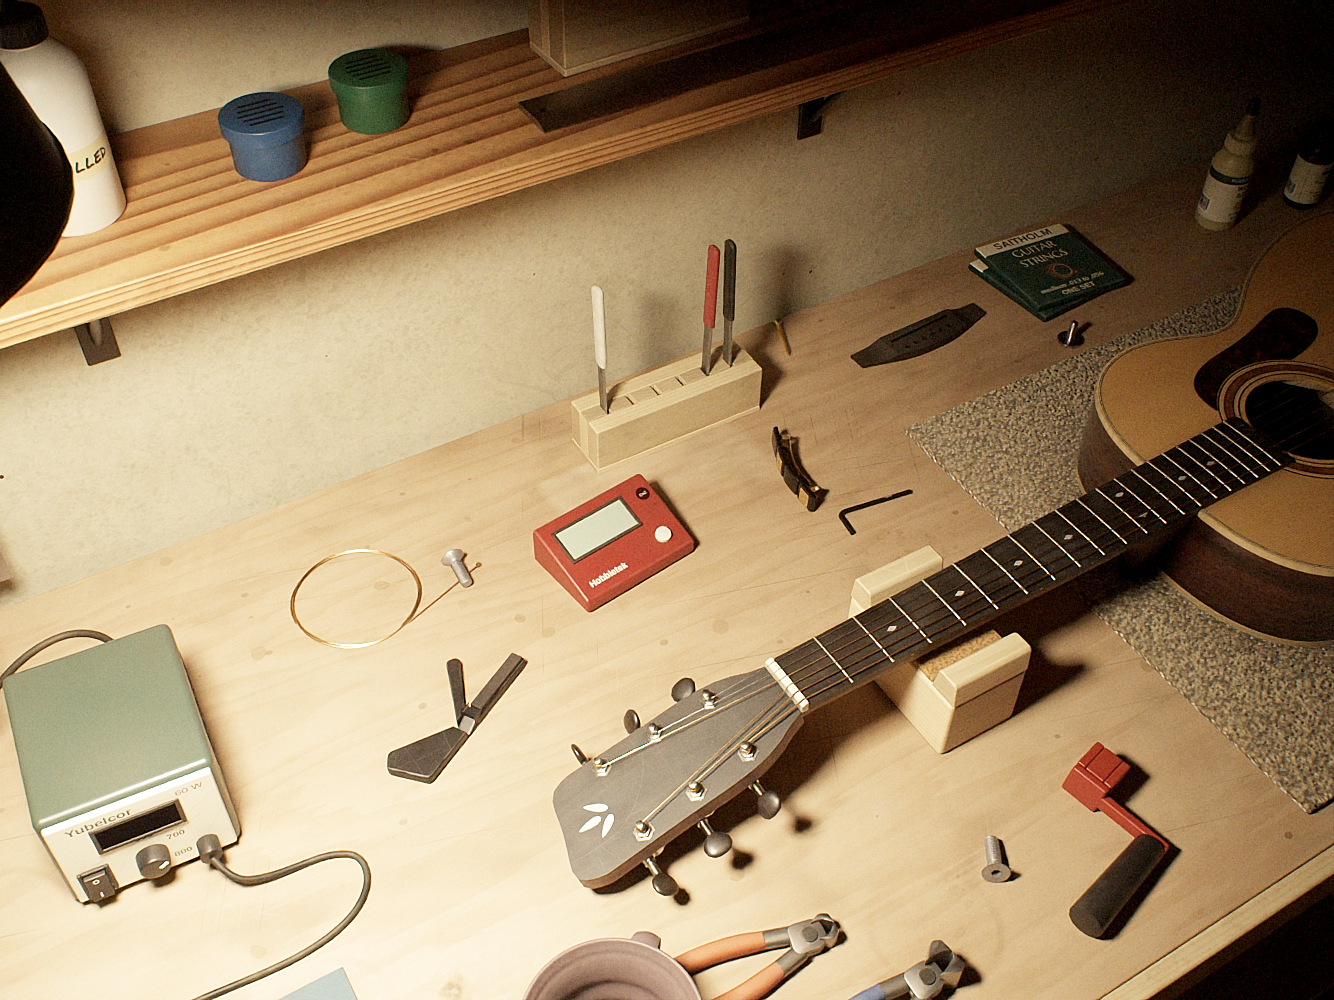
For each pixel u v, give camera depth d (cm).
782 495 118.8
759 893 92.3
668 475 120.4
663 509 113.7
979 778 98.8
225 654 106.0
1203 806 97.4
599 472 120.2
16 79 75.6
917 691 99.3
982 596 98.1
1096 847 95.0
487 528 115.6
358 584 111.1
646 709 102.8
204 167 88.2
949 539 115.4
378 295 110.8
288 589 110.7
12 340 78.0
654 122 92.8
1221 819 96.7
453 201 87.9
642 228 121.2
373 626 108.1
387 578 111.6
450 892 92.1
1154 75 145.7
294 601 109.8
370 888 92.2
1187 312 136.5
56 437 103.5
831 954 89.3
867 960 89.0
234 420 111.1
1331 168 156.8
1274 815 96.9
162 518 113.5
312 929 90.1
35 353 98.2
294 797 97.1
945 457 121.4
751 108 96.1
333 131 91.5
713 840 90.5
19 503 105.4
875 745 100.7
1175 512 103.9
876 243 139.1
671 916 91.0
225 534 114.8
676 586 111.3
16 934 89.6
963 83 131.1
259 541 114.3
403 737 100.8
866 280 142.0
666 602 110.1
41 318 78.1
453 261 112.6
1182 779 99.0
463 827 95.5
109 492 109.1
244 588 110.7
